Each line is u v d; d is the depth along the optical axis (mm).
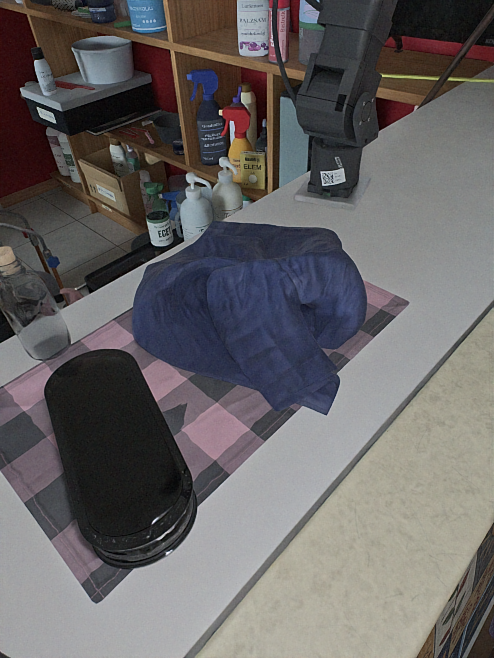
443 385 338
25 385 384
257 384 360
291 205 581
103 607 263
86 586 270
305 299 403
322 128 509
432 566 251
